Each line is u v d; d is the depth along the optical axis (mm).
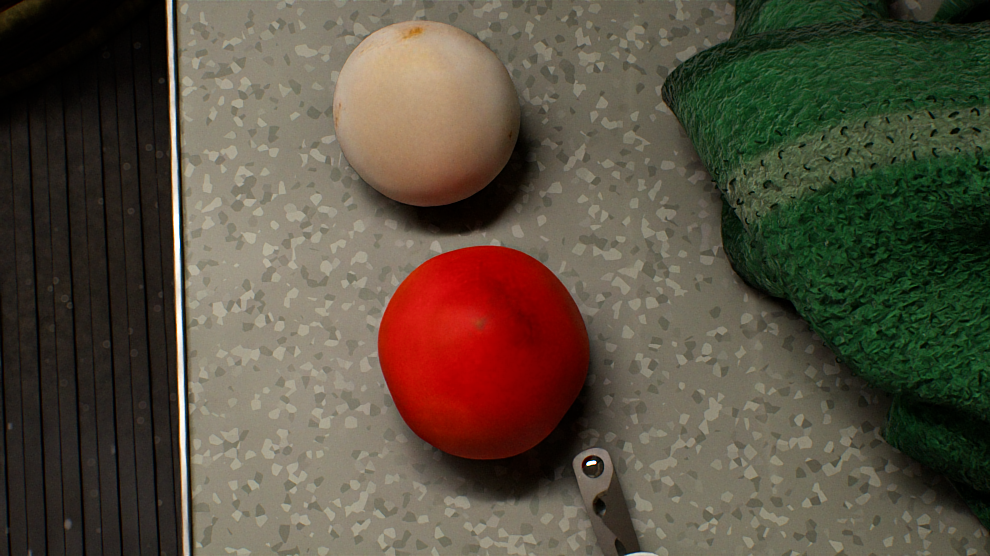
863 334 651
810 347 698
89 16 1637
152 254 1650
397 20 727
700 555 685
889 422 668
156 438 1620
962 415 662
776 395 695
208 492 696
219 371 705
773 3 698
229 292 710
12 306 1646
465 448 666
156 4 1689
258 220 715
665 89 690
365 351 704
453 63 679
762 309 701
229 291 710
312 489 695
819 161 646
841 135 644
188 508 696
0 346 1637
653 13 723
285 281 710
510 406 654
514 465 694
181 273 713
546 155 715
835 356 697
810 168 647
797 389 695
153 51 1681
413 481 694
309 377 703
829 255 650
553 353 656
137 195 1657
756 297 702
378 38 686
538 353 653
